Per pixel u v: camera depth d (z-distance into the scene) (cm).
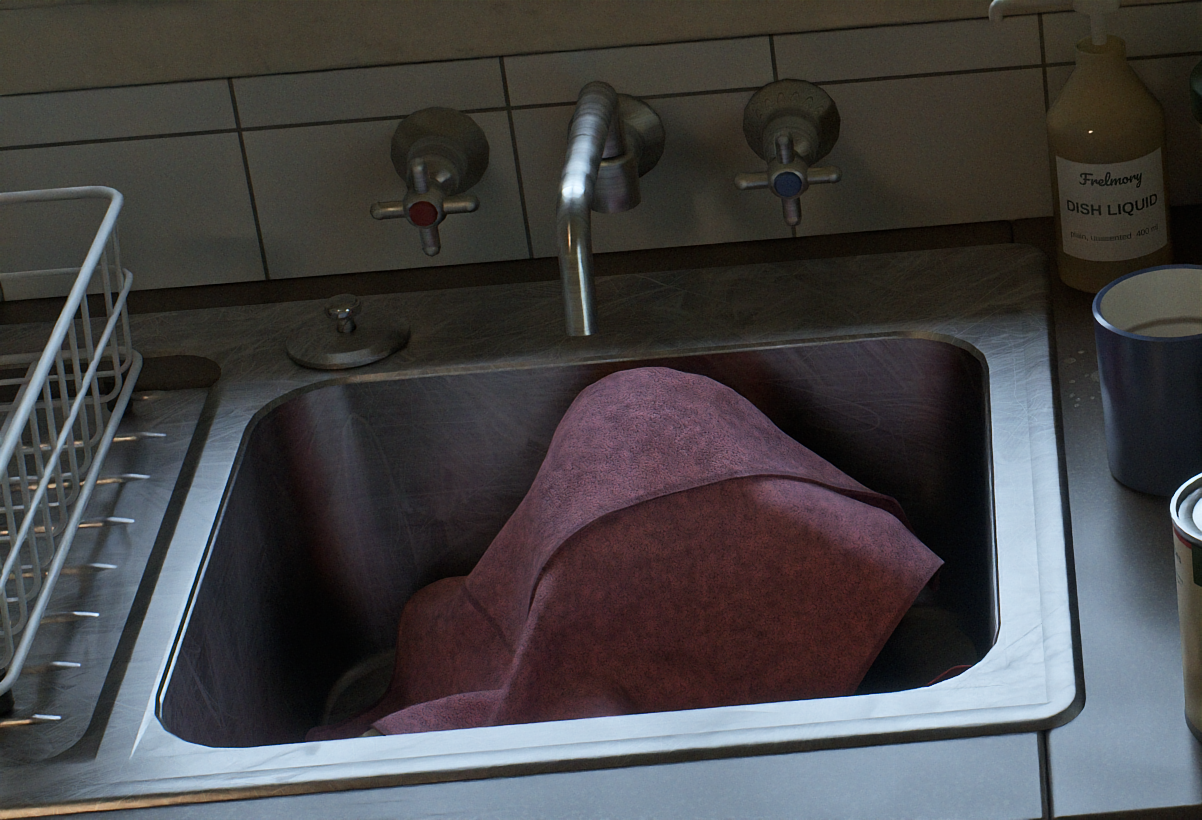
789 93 203.9
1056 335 196.2
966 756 160.7
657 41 202.4
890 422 199.1
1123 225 197.5
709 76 204.1
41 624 176.3
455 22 201.1
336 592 199.5
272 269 207.6
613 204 200.6
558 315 201.4
